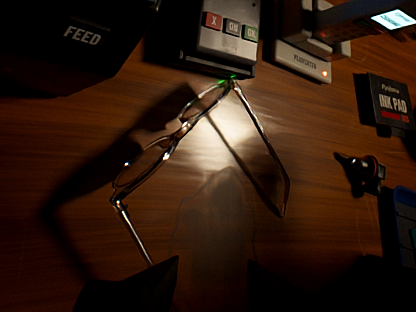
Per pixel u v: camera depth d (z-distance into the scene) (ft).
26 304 0.807
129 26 0.676
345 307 0.439
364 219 1.495
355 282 1.364
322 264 1.298
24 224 0.834
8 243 0.812
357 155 1.595
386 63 1.991
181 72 1.178
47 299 0.827
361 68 1.830
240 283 1.093
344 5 1.362
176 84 1.153
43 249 0.843
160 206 1.015
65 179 0.899
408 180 1.760
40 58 0.672
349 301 1.322
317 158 1.441
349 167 1.539
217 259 1.070
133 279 0.528
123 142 1.002
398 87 1.870
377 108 1.698
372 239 1.486
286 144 1.363
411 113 1.862
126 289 0.437
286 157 1.344
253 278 0.600
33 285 0.819
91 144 0.953
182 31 1.122
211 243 1.072
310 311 0.431
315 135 1.474
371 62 1.904
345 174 1.510
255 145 1.273
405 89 1.905
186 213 1.051
